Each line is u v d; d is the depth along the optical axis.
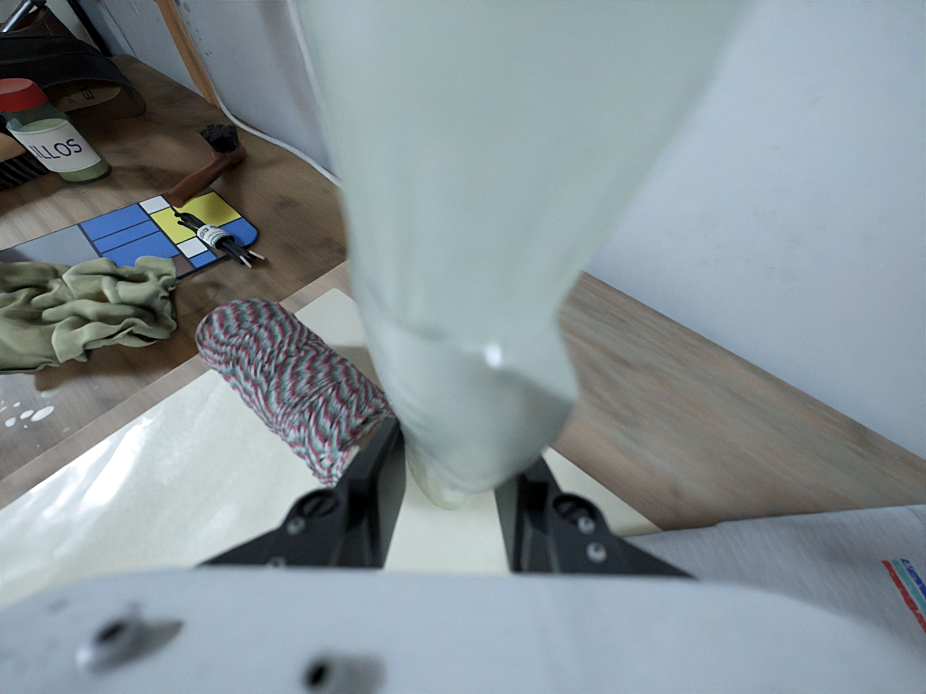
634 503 0.157
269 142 0.419
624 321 0.224
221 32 0.376
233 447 0.155
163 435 0.155
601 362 0.203
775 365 0.224
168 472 0.146
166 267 0.258
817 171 0.151
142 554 0.129
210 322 0.142
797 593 0.135
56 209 0.314
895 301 0.162
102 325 0.206
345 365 0.139
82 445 0.151
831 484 0.170
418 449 0.076
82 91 0.402
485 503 0.151
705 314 0.232
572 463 0.165
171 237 0.299
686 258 0.215
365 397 0.126
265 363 0.130
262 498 0.144
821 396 0.217
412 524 0.143
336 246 0.316
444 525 0.144
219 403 0.167
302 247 0.311
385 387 0.054
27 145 0.299
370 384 0.138
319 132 0.385
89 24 0.638
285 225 0.328
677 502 0.159
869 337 0.179
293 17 0.219
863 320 0.176
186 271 0.277
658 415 0.185
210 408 0.165
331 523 0.057
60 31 0.439
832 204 0.155
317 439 0.116
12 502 0.136
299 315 0.203
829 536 0.149
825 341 0.194
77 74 0.367
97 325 0.205
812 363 0.207
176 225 0.309
